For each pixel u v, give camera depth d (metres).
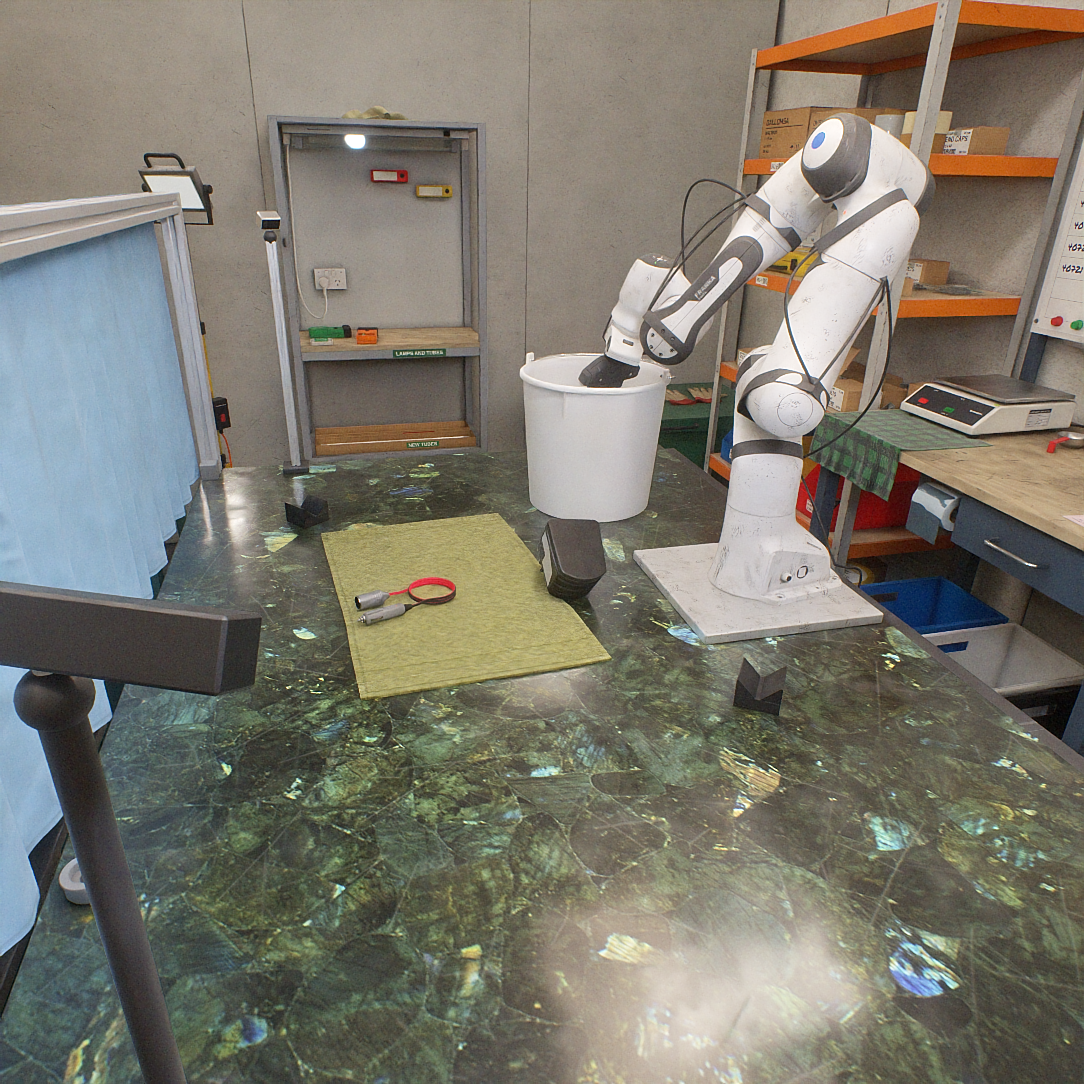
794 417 1.115
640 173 3.277
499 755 0.966
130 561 1.197
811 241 3.102
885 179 1.105
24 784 0.802
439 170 3.064
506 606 1.295
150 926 0.739
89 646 0.279
